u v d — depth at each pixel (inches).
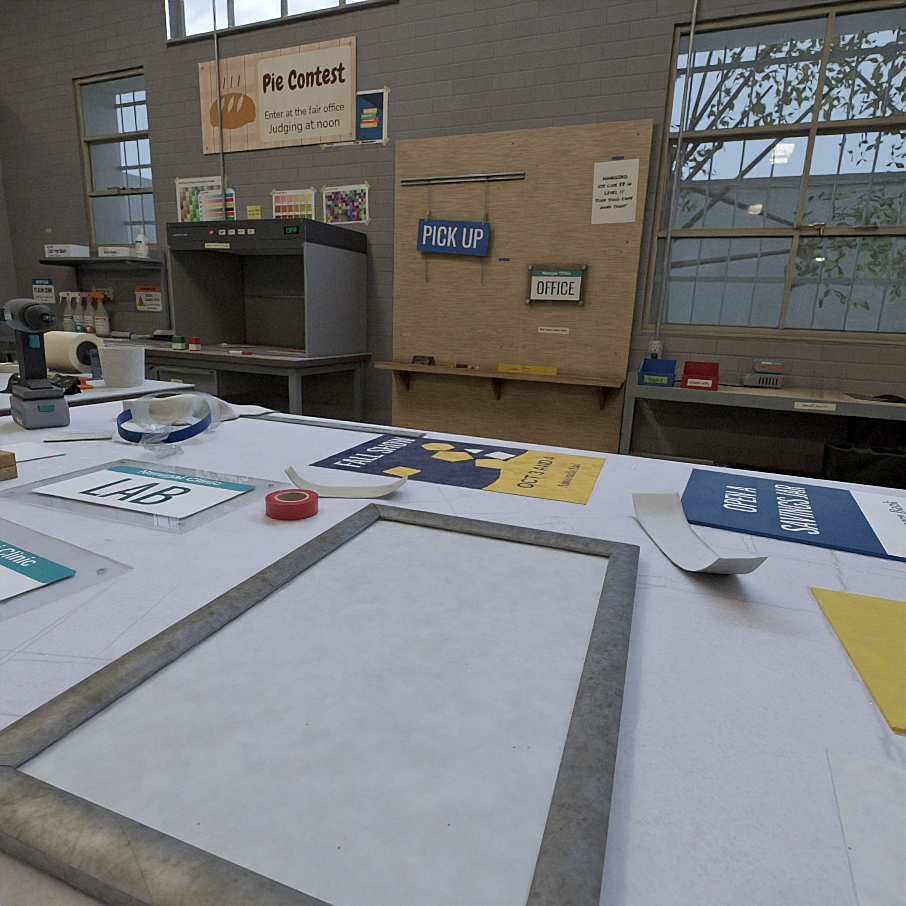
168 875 9.06
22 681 14.51
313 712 13.48
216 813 10.69
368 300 130.55
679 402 109.16
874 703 14.91
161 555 22.12
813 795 11.90
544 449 42.38
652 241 106.01
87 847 9.47
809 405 85.17
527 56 107.11
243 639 16.33
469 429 125.69
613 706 13.50
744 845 10.69
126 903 8.95
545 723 13.41
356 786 11.43
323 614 17.84
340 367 125.23
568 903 8.88
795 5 90.31
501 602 19.02
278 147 131.54
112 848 9.48
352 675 14.91
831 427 100.25
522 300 115.37
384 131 120.78
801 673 16.11
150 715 13.17
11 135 164.66
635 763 12.61
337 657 15.66
